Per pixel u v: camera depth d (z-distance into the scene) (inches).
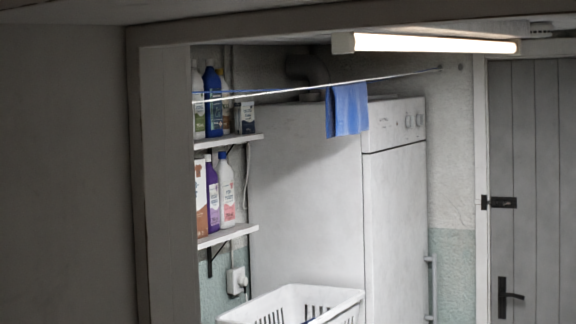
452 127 141.29
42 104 17.82
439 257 144.49
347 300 119.95
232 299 134.74
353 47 58.98
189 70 22.78
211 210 120.43
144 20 18.84
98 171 19.37
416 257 140.61
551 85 130.94
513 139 135.27
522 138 134.38
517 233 136.02
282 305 129.46
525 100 133.61
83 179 18.94
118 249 19.98
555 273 132.74
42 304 17.84
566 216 131.07
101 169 19.45
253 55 139.63
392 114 131.33
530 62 132.64
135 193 20.25
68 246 18.53
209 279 129.34
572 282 131.20
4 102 16.90
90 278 19.14
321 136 128.65
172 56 21.72
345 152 126.50
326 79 145.35
